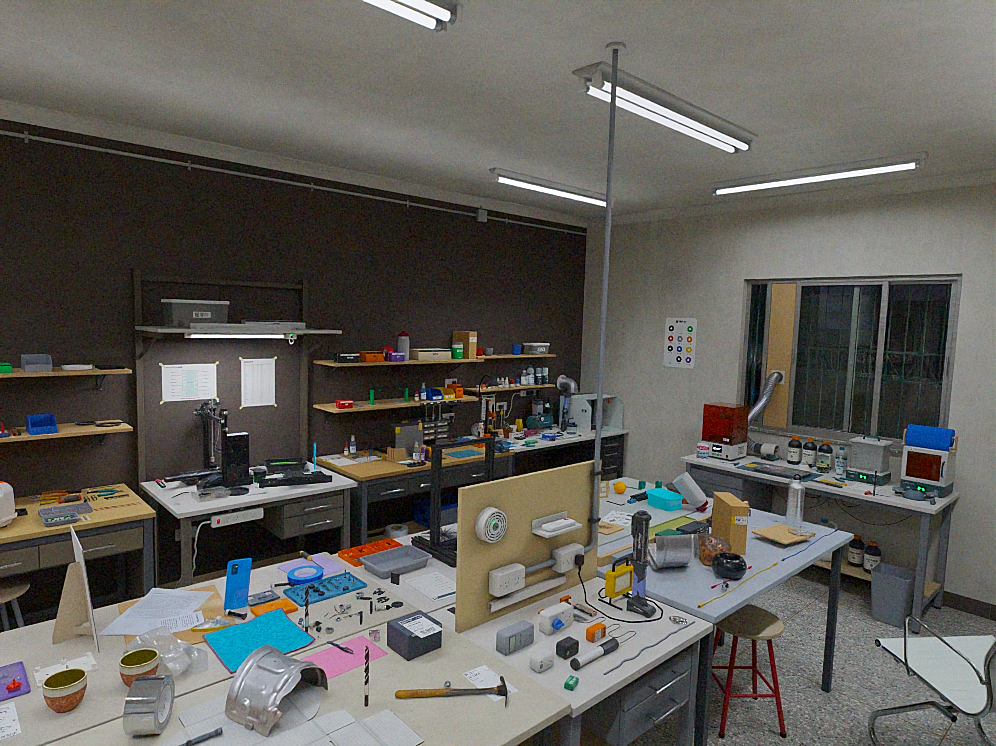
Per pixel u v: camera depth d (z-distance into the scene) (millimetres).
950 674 2369
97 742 1387
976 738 2700
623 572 2183
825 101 2664
